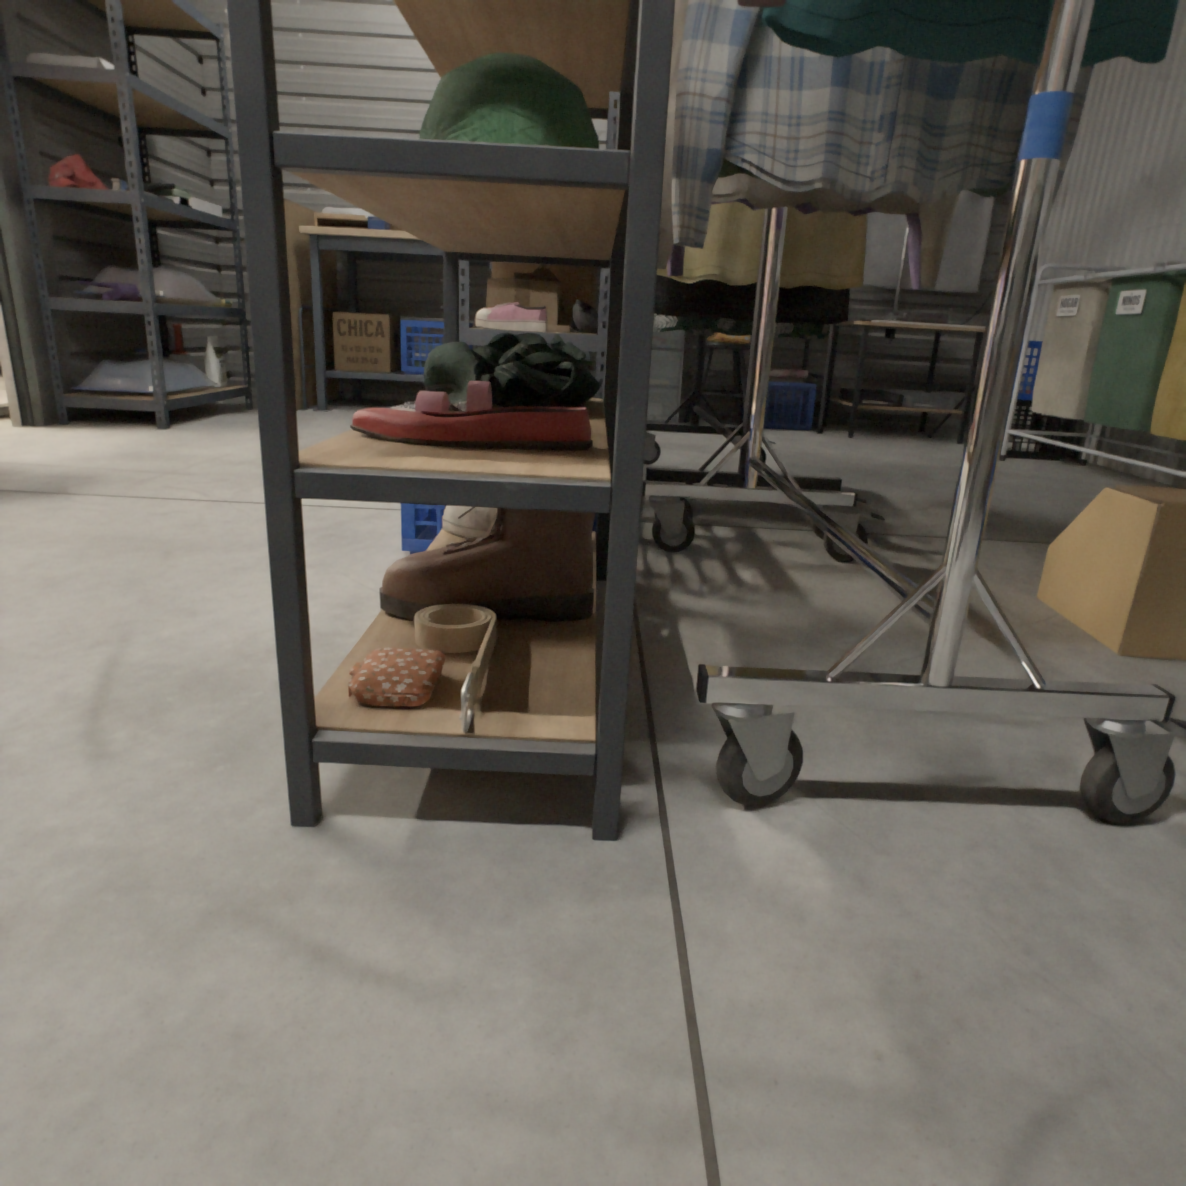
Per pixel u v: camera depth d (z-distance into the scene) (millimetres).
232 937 651
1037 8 816
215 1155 482
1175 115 3361
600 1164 488
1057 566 1597
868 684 809
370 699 827
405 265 4714
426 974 625
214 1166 476
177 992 596
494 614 1024
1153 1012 625
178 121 3621
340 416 4061
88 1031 560
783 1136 511
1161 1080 566
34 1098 512
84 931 649
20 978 601
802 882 756
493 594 1078
